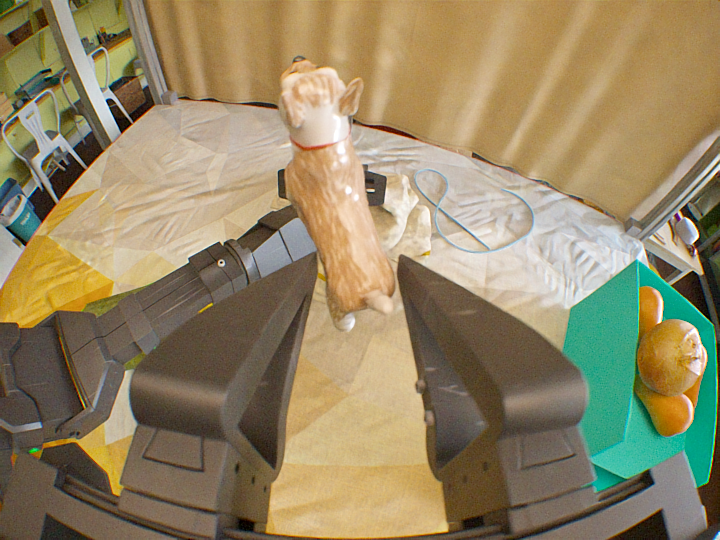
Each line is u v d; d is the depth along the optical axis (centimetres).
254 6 50.4
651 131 45.3
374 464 36.6
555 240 59.7
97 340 17.2
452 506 6.0
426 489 35.2
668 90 35.4
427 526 32.5
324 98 7.8
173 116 71.3
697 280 187.1
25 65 105.8
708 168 38.3
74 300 42.2
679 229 126.4
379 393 41.6
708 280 166.4
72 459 28.5
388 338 45.8
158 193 56.2
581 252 59.1
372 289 9.7
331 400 40.5
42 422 11.3
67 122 177.4
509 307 50.3
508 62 49.1
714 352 28.3
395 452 37.6
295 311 8.6
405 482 35.6
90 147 194.7
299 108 7.7
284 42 56.6
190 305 21.7
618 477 30.0
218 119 70.5
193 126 68.7
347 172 9.5
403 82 61.3
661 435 27.6
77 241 48.4
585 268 56.9
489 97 57.5
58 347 16.4
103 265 46.5
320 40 56.1
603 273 56.9
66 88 135.5
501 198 64.0
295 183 10.0
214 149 64.0
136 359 38.3
